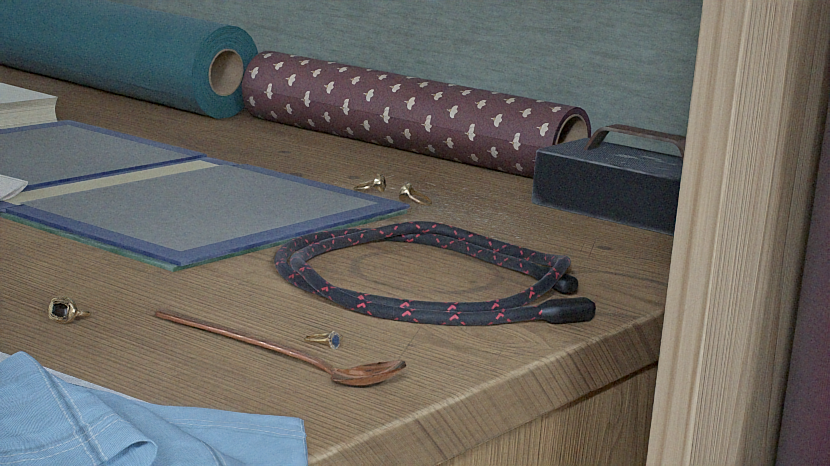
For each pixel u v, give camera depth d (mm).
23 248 878
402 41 1299
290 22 1370
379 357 745
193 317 767
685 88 1148
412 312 797
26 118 1206
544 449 800
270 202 1003
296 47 1371
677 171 1028
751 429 763
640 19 1161
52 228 913
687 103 1149
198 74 1262
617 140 1190
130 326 761
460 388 712
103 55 1321
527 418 758
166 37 1282
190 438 589
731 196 684
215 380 698
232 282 845
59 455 545
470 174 1156
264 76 1268
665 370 708
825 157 689
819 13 719
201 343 745
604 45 1183
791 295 768
